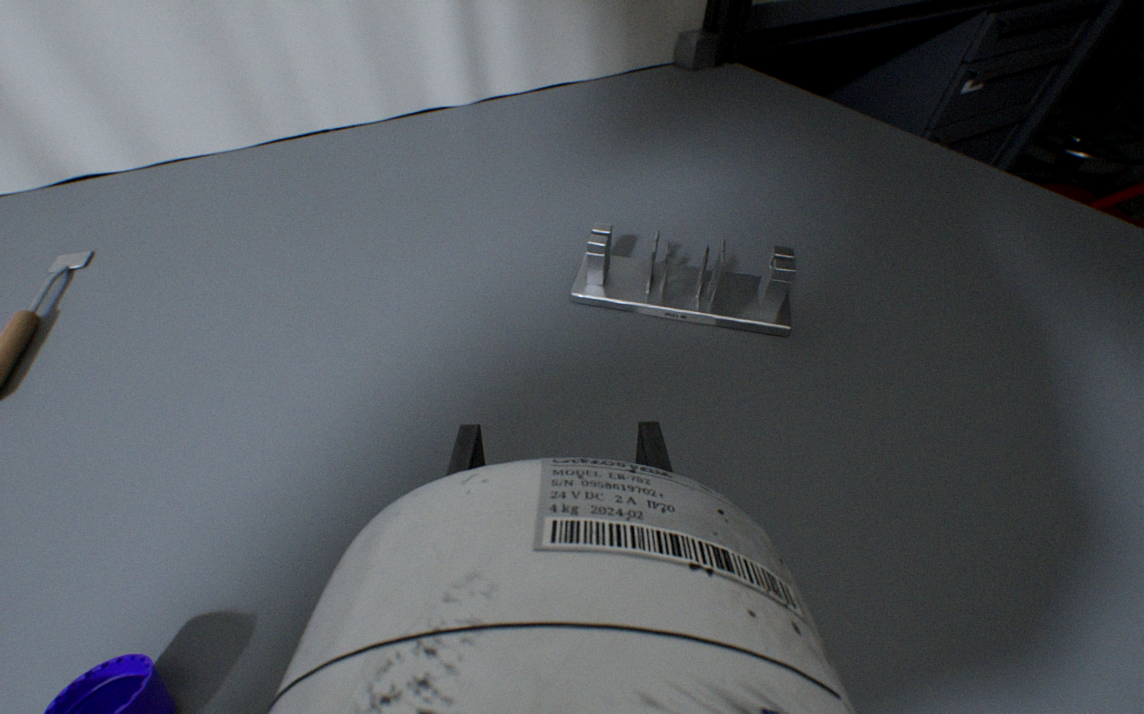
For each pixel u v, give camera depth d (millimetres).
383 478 238
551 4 543
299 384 279
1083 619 193
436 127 520
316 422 261
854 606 197
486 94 572
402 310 321
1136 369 281
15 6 365
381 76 508
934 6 947
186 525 222
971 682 179
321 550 214
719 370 283
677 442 250
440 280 342
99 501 231
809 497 229
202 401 271
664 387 275
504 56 554
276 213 405
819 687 52
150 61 419
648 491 68
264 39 448
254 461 245
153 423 261
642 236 377
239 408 267
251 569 209
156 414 265
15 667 185
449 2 490
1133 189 922
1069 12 1099
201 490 234
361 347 298
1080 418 258
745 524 71
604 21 576
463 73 540
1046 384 274
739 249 364
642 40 619
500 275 346
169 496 232
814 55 1400
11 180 426
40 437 256
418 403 269
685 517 65
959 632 190
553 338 302
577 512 62
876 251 361
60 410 268
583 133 506
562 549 57
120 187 437
